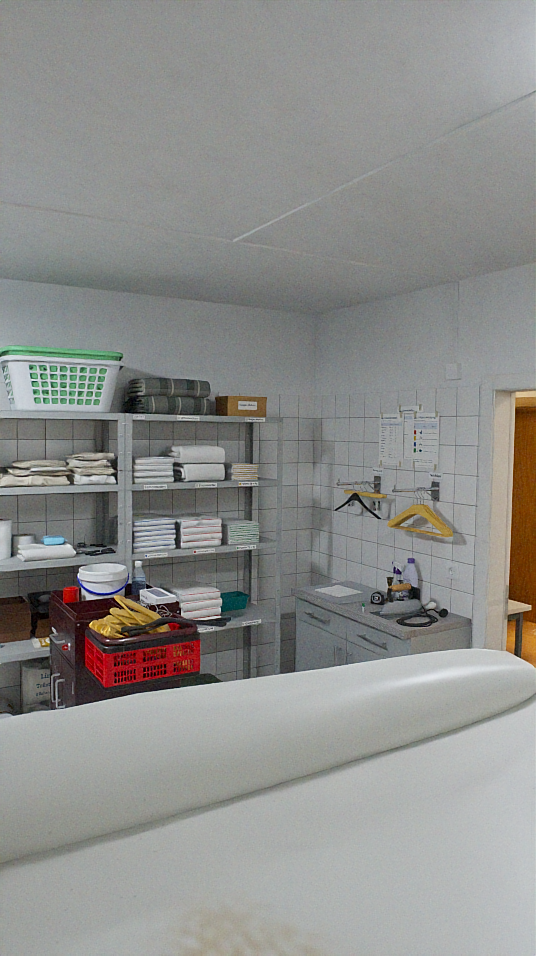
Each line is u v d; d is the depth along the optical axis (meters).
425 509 3.538
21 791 0.313
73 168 2.029
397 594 3.798
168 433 4.074
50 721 0.357
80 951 0.250
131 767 0.340
